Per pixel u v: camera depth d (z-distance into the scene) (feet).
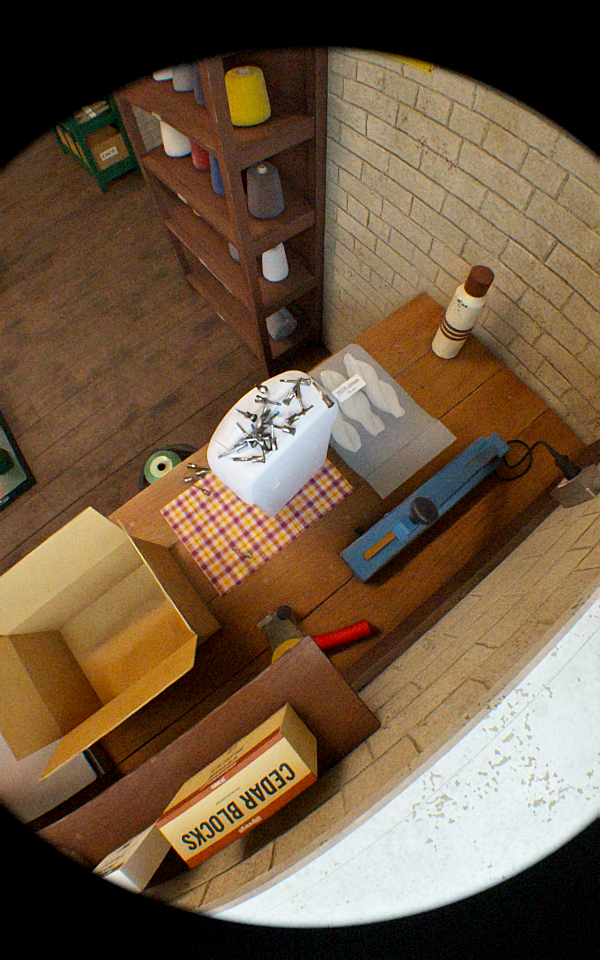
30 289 7.774
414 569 3.175
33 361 7.226
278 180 4.012
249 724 1.763
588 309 2.699
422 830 0.988
